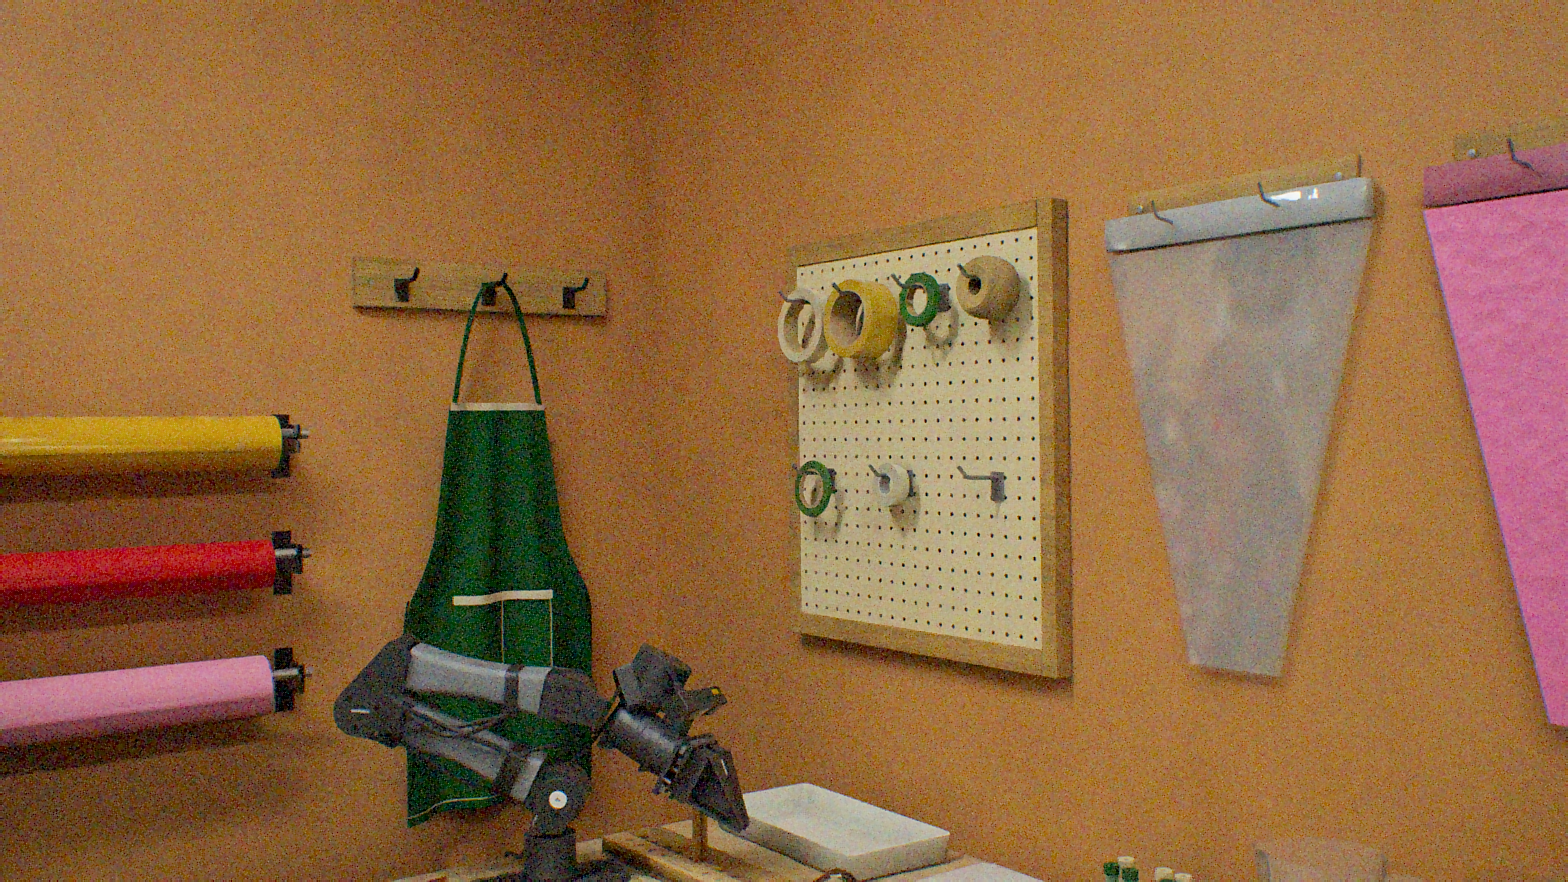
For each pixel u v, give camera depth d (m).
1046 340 1.796
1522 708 1.357
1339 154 1.499
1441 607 1.418
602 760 2.558
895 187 2.068
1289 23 1.545
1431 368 1.422
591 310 2.524
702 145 2.475
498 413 2.387
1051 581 1.796
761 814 2.127
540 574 2.414
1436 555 1.421
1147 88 1.699
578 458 2.530
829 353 2.158
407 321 2.346
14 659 2.013
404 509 2.343
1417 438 1.435
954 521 1.943
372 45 2.313
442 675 1.765
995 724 1.921
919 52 2.022
